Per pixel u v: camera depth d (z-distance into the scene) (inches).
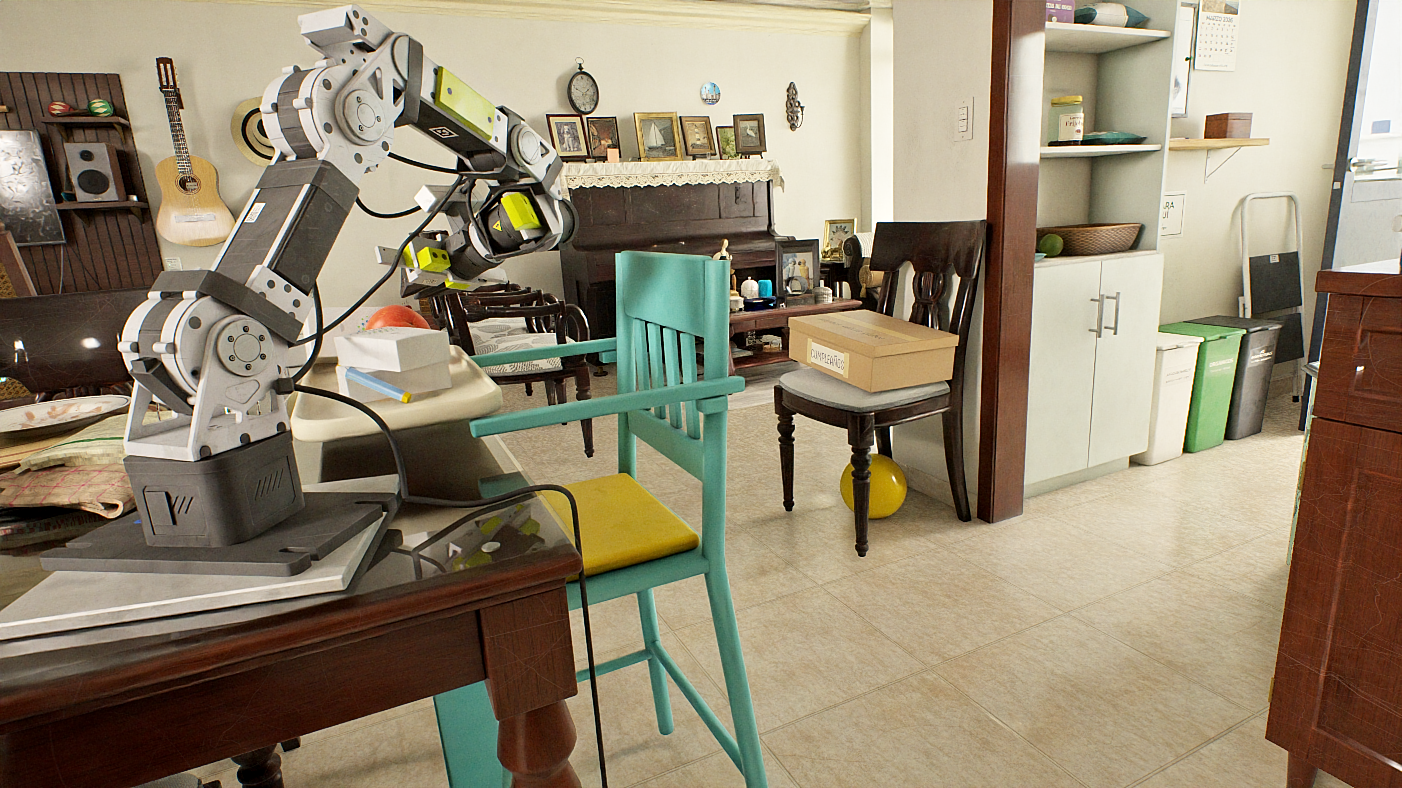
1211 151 114.55
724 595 37.27
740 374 177.86
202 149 161.32
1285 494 93.24
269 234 22.87
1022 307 84.86
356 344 32.15
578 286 188.66
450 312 128.12
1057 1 85.02
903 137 93.45
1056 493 97.71
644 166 189.17
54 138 149.36
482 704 43.48
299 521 22.36
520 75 186.83
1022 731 54.86
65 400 41.87
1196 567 76.80
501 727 23.80
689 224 199.58
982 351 86.54
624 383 46.86
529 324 143.78
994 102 79.42
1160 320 117.02
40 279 152.65
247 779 40.47
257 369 21.51
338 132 24.26
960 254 84.50
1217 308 123.03
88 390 47.74
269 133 24.50
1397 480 38.53
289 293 22.51
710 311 34.36
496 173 32.65
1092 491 97.68
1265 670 60.03
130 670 17.45
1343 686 42.42
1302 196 127.62
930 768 51.82
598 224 188.99
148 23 153.23
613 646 68.77
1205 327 110.71
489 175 33.01
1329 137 127.80
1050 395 91.39
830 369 85.39
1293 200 125.97
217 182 159.82
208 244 159.19
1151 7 91.78
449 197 33.91
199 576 19.97
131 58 153.12
